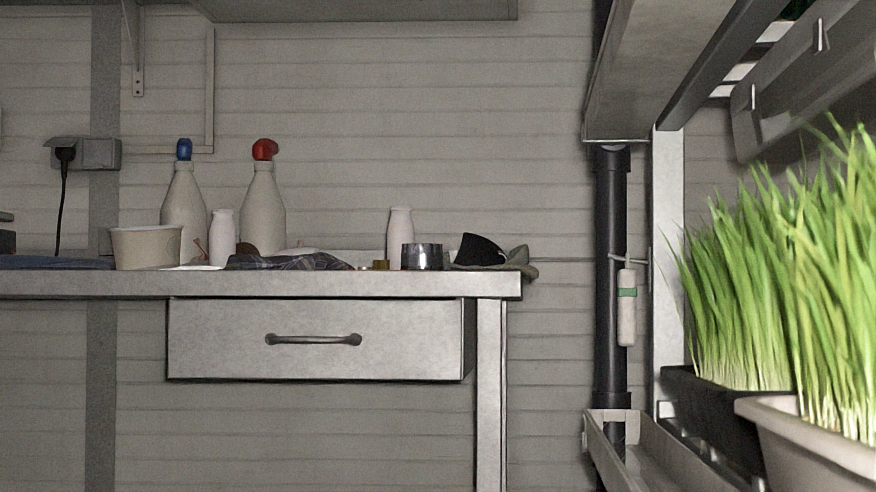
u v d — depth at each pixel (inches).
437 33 109.73
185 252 101.44
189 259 101.53
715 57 46.97
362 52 110.05
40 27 111.88
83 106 111.35
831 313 23.78
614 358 69.59
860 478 20.49
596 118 60.12
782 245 26.44
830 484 22.82
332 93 110.06
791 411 30.18
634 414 68.13
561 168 108.60
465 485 107.98
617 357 69.61
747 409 27.88
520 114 109.00
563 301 108.11
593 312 107.94
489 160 109.05
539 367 108.00
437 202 109.12
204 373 83.07
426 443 108.31
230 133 110.46
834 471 22.29
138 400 109.96
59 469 110.13
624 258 67.16
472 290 80.90
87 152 108.93
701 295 43.11
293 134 110.14
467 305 88.45
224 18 108.88
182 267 86.10
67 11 111.79
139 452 109.77
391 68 109.84
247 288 81.78
